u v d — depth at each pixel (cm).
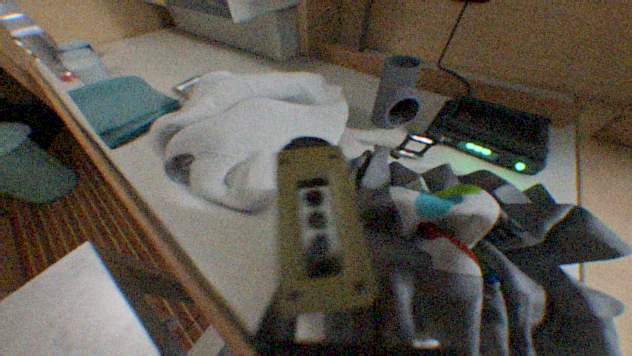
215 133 26.9
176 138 27.2
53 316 24.2
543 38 42.5
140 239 120.5
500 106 34.8
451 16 49.3
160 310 96.9
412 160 33.5
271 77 32.1
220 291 21.9
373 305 6.2
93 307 24.7
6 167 115.8
